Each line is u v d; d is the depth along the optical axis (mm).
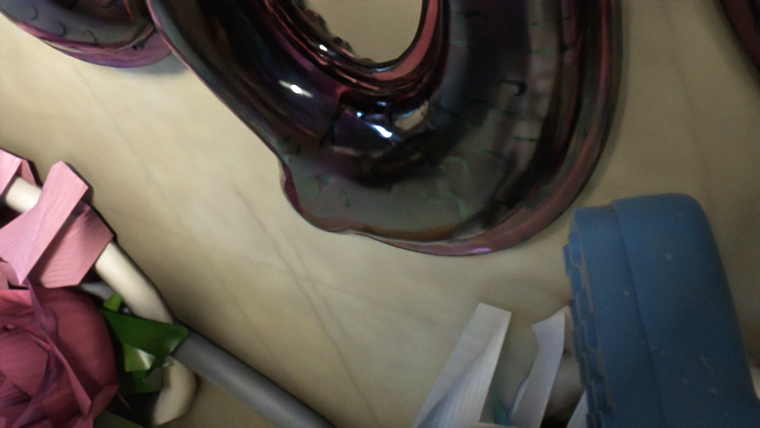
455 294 215
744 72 160
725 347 109
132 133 242
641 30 165
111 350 256
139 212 256
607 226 120
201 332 267
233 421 280
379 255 220
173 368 269
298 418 255
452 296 215
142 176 248
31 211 258
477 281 210
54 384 247
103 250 261
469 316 216
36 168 269
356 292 230
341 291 232
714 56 161
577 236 121
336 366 246
